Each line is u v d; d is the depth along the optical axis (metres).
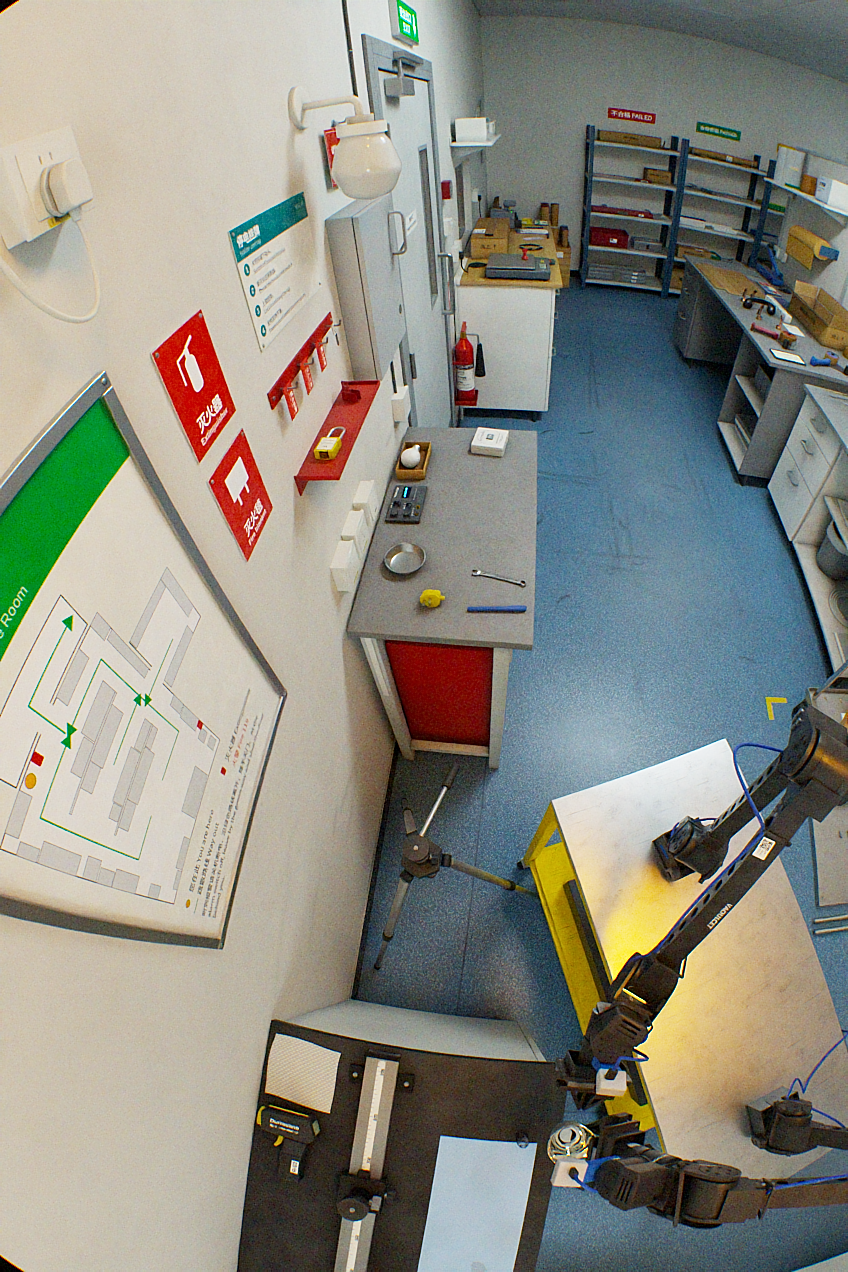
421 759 1.973
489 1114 0.710
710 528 2.569
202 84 0.357
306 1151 0.658
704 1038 0.724
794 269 2.694
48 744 0.371
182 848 0.585
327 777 1.186
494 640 1.186
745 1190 0.281
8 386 0.288
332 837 1.238
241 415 0.671
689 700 2.028
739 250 4.119
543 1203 0.583
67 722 0.396
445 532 1.387
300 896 1.020
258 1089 0.740
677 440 3.020
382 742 1.746
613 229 4.245
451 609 1.242
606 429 3.096
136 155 0.324
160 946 0.523
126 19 0.200
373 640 1.274
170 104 0.329
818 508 2.141
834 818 1.664
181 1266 0.334
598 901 0.909
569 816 1.012
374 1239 0.543
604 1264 0.814
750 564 2.417
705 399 3.315
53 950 0.347
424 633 1.208
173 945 0.552
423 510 1.441
